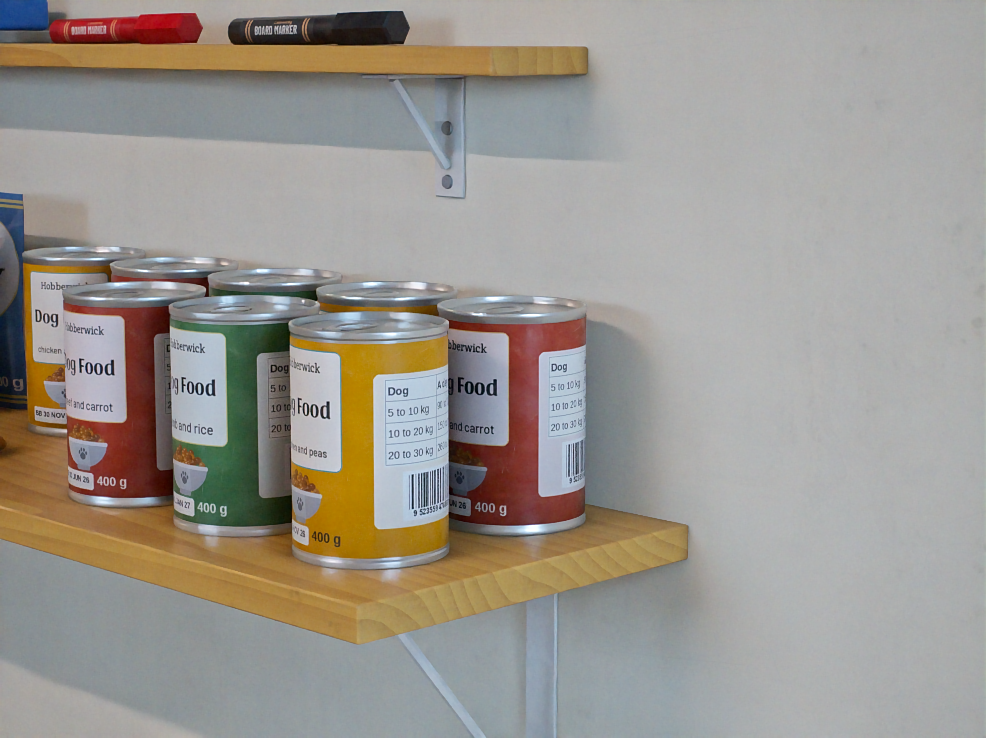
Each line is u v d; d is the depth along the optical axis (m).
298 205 1.269
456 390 1.058
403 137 1.200
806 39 1.000
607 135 1.093
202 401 1.048
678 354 1.075
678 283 1.071
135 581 1.428
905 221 0.973
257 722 1.351
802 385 1.023
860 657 1.016
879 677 1.010
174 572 1.020
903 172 0.971
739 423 1.053
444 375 1.003
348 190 1.237
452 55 1.066
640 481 1.102
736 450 1.056
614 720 1.133
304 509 1.000
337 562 0.991
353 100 1.226
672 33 1.056
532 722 1.173
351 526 0.987
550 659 1.158
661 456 1.091
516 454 1.050
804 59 1.002
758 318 1.038
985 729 0.972
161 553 1.026
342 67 1.124
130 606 1.435
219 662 1.372
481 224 1.164
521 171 1.138
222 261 1.294
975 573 0.966
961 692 0.978
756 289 1.037
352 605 0.931
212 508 1.054
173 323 1.059
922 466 0.980
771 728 1.059
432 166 1.186
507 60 1.055
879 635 1.007
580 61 1.092
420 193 1.195
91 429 1.117
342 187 1.240
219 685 1.375
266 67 1.167
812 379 1.019
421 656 1.096
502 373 1.044
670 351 1.079
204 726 1.391
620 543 1.046
